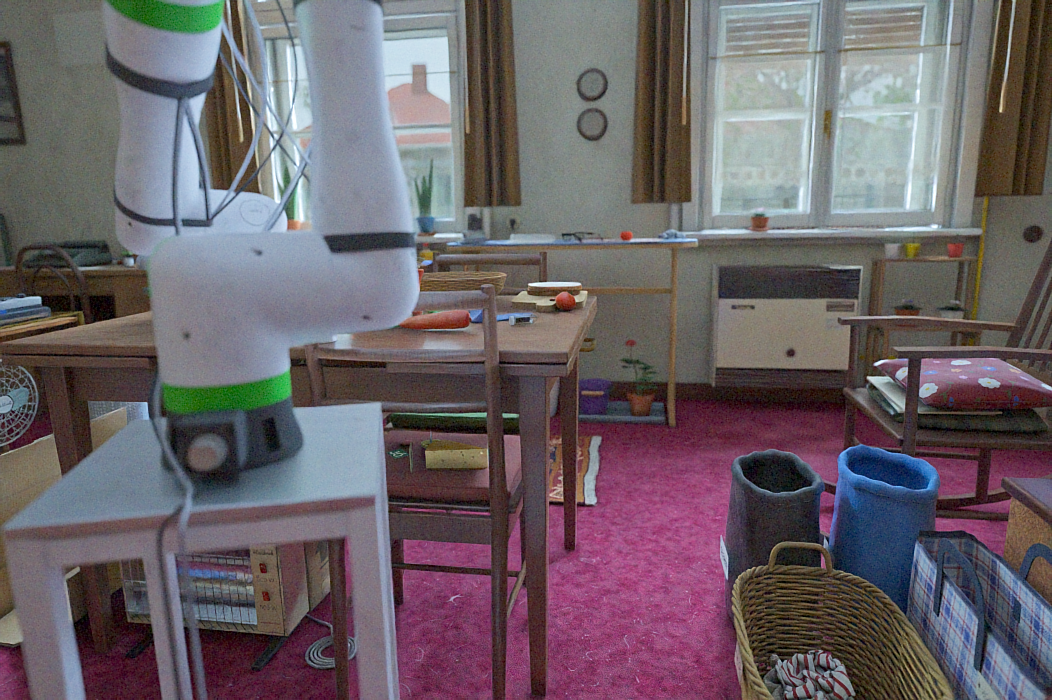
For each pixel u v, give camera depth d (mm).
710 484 2554
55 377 1494
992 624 1326
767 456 1751
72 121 3976
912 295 3406
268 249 761
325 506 678
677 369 3673
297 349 1333
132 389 1487
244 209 1038
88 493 697
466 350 1228
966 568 1132
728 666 1544
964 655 1155
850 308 3236
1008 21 2945
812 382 3569
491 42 3249
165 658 987
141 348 1390
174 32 776
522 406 1329
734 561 1629
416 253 3788
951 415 1863
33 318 2157
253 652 1628
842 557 1590
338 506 680
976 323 2155
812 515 1522
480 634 1679
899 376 2004
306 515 678
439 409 1254
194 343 721
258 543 674
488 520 1330
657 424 3269
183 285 710
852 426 2305
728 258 3518
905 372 1991
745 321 3328
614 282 3638
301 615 1665
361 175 819
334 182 818
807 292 3258
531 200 3627
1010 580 1260
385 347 1314
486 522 1332
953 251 3167
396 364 1304
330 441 840
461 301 1187
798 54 3294
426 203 3654
